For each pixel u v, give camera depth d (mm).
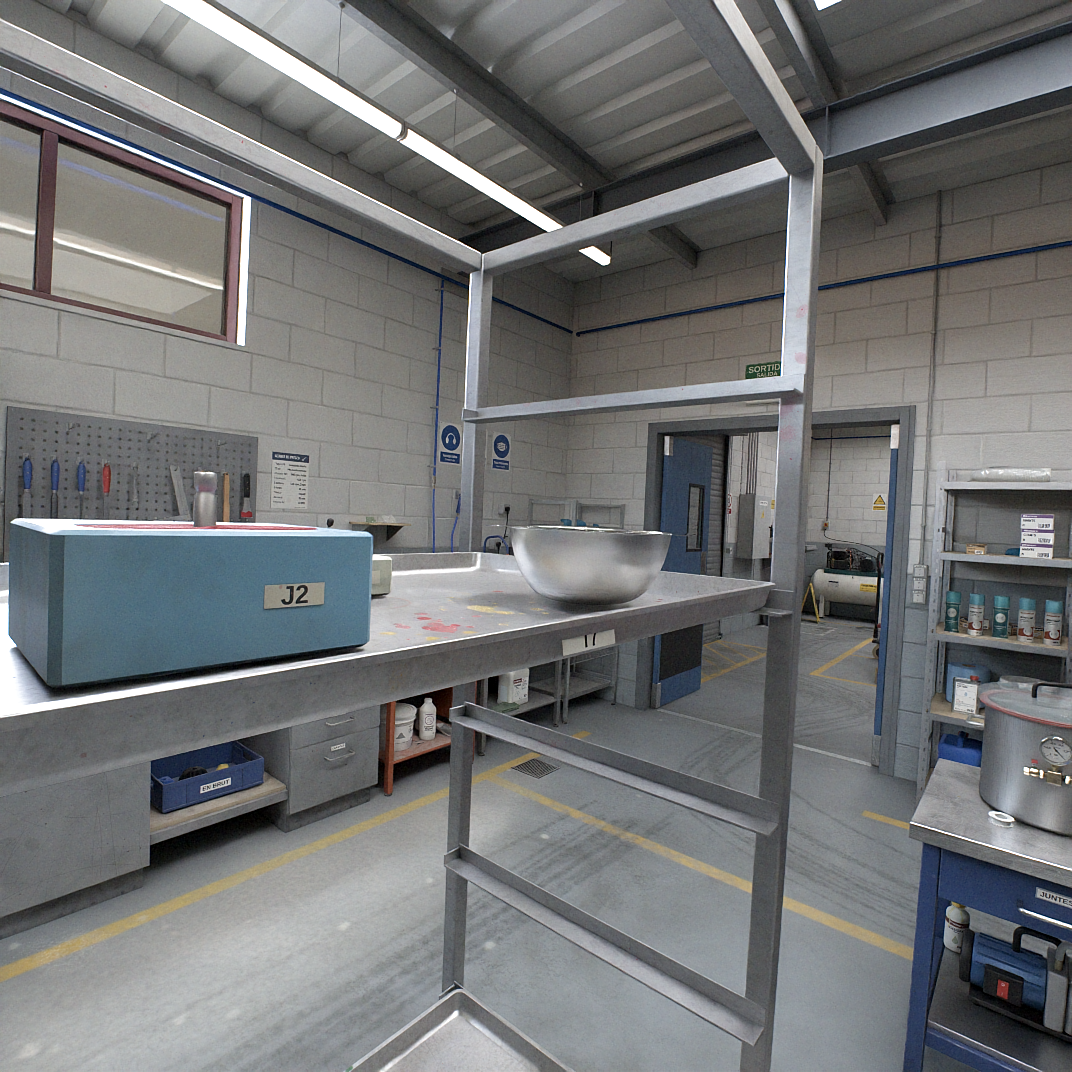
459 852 841
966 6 2179
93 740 160
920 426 3477
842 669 6219
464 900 862
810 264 555
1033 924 1327
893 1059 1616
